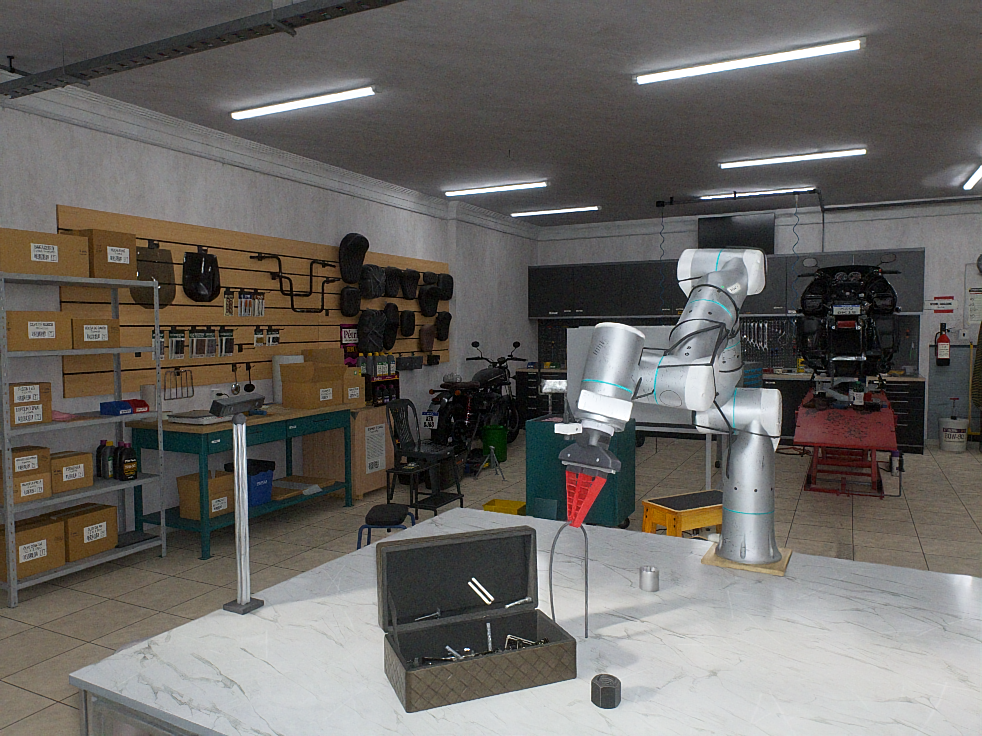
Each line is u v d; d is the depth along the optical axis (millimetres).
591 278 10314
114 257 4443
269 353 6124
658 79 4296
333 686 1197
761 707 1123
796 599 1562
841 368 6720
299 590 1636
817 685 1190
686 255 1645
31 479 4016
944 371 8768
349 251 6890
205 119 5194
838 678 1213
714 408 1796
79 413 4582
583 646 1341
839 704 1130
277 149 6058
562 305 10534
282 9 3134
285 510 5892
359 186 7207
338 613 1503
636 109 5023
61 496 4117
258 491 5270
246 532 1526
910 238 8858
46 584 4221
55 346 4106
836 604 1533
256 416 5162
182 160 5322
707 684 1196
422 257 8329
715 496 3664
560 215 9826
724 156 6443
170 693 1178
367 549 1934
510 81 4430
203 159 5494
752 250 1579
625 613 1493
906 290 8562
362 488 6270
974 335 8612
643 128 5509
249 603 1529
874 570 1743
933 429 8850
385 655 1230
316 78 4354
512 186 7665
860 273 7200
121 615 3757
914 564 4470
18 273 3858
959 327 8676
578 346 5554
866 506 5896
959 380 8703
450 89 4572
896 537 5036
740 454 1774
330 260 6820
